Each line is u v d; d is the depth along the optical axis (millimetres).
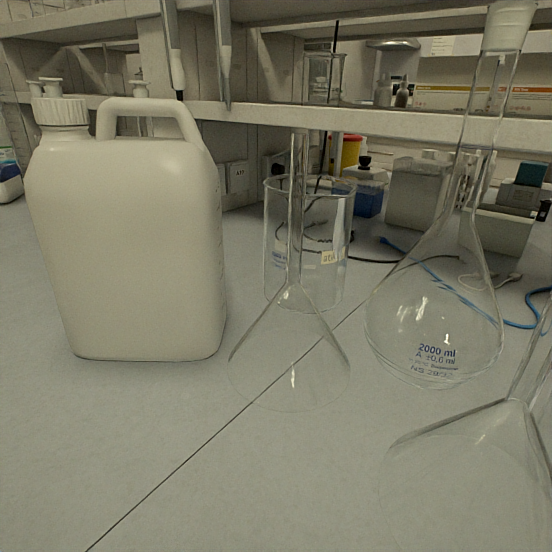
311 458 327
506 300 599
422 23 769
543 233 919
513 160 2899
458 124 461
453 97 752
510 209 805
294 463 322
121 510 281
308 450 334
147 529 269
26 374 410
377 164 3598
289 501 291
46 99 334
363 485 305
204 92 814
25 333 478
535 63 652
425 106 792
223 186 916
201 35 764
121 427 350
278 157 1057
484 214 789
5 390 388
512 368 446
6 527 268
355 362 448
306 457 328
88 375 412
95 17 824
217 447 334
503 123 431
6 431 342
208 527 272
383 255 753
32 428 346
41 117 342
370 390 405
